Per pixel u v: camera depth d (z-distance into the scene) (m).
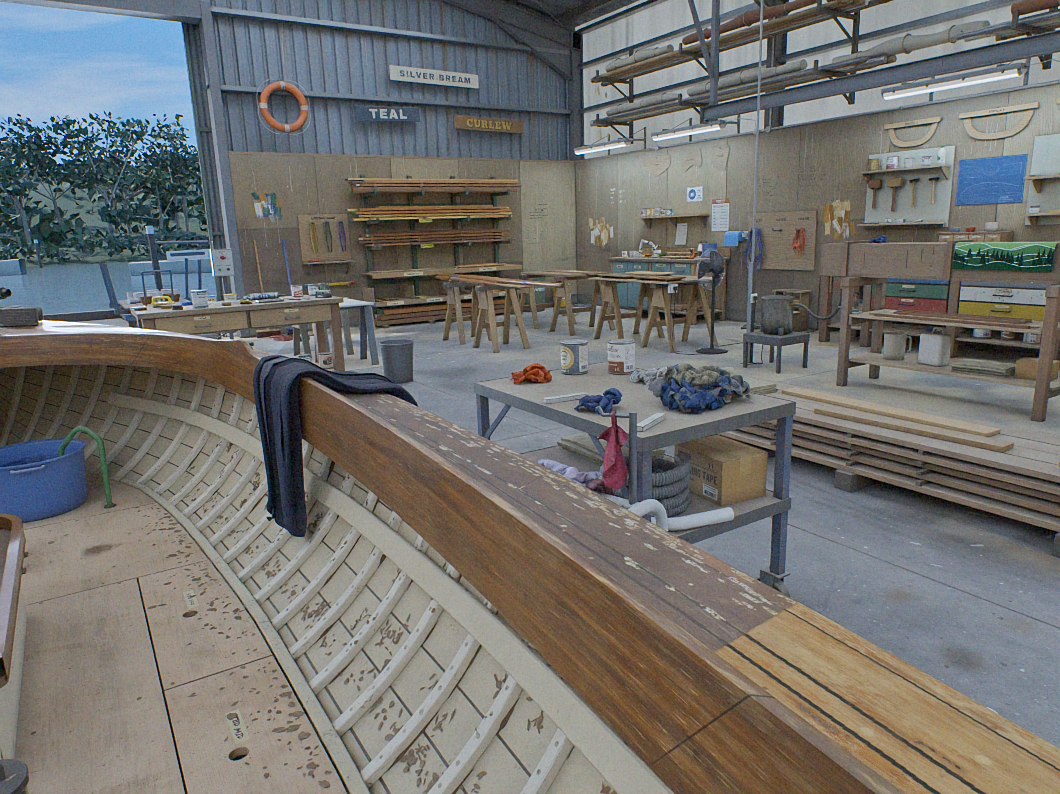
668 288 7.350
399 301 10.289
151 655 1.518
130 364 2.348
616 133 11.505
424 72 10.539
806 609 0.760
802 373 6.260
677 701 0.613
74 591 1.811
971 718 0.584
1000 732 0.568
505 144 11.638
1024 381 4.722
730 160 9.379
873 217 7.829
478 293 8.719
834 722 0.568
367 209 10.115
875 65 7.429
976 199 6.944
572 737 0.949
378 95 10.397
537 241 12.012
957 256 4.925
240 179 9.388
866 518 3.186
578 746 0.935
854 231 8.060
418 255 10.908
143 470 2.695
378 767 1.168
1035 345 6.157
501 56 11.339
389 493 1.300
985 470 2.973
